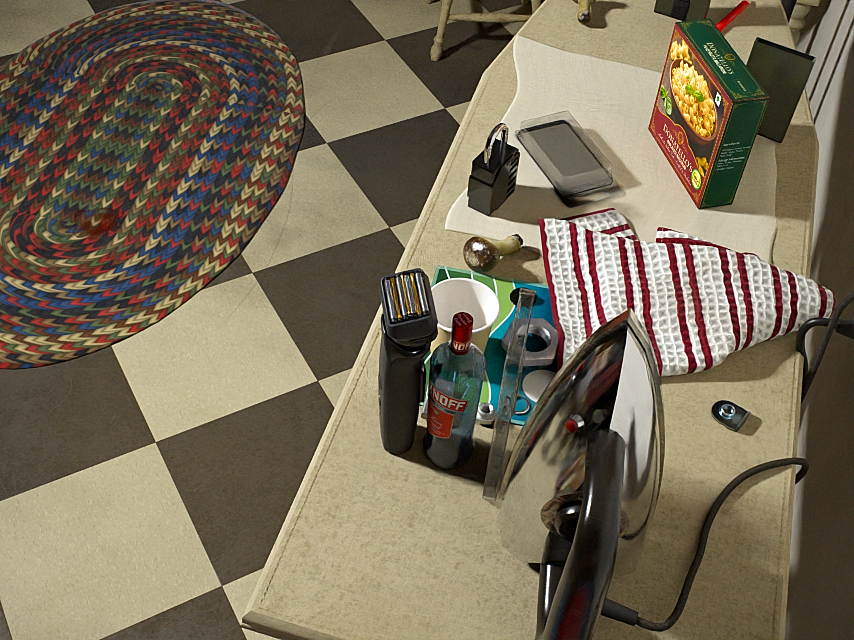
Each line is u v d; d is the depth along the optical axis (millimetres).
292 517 812
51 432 1865
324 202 2296
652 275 978
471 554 799
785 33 1291
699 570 801
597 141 1133
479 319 922
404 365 772
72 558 1707
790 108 1114
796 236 1052
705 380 924
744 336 929
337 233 2234
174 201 2265
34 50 2590
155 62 2586
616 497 620
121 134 2401
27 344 1986
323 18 2760
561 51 1239
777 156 1134
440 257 1006
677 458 867
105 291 2084
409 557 794
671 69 1078
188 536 1744
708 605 782
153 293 2088
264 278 2137
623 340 645
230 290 2110
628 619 744
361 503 823
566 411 680
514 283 986
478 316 922
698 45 1030
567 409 680
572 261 1001
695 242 1000
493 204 1037
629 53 1246
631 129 1150
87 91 2497
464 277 988
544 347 936
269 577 778
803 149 1144
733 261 969
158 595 1673
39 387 1928
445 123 2499
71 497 1781
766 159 1126
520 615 769
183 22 2704
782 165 1124
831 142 1696
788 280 963
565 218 1046
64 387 1931
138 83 2528
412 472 844
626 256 992
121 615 1648
